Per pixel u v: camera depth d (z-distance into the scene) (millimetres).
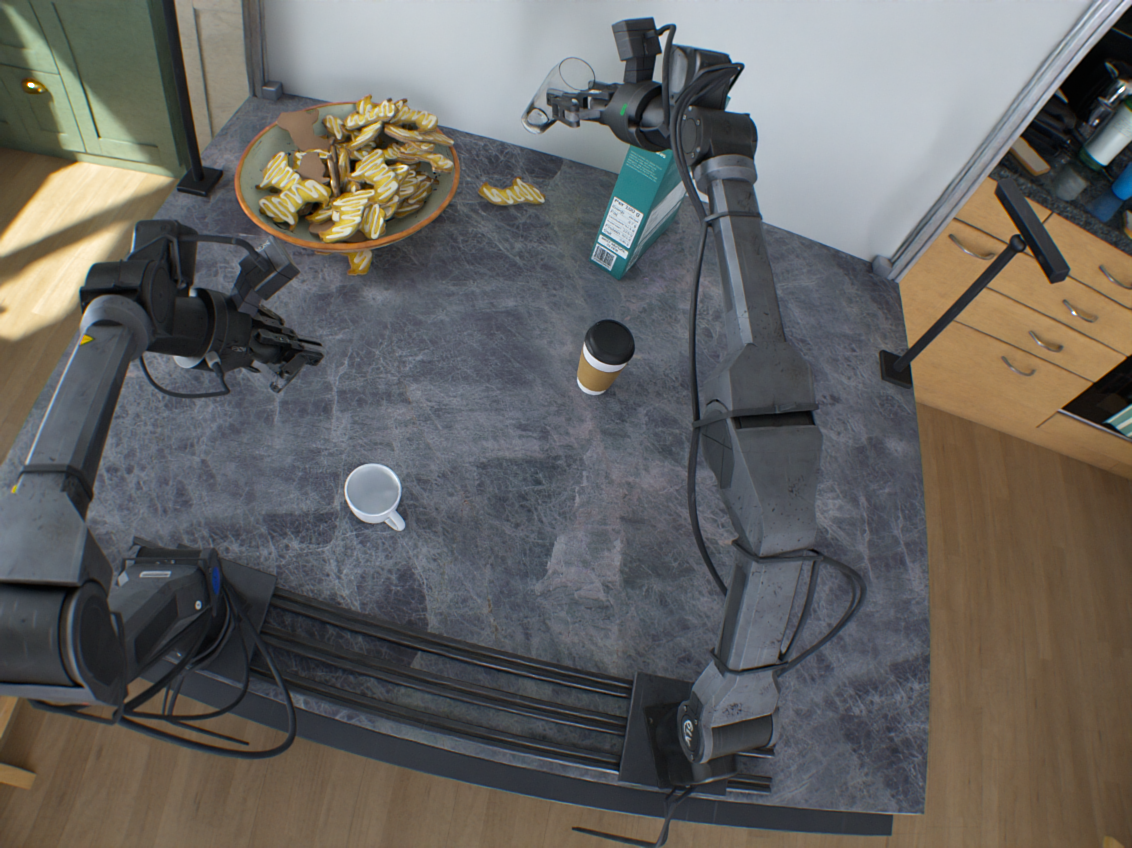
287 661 697
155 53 1455
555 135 1153
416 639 725
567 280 1047
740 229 561
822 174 1106
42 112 1650
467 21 984
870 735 788
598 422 933
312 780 1215
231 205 988
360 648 724
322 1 972
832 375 1072
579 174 1178
